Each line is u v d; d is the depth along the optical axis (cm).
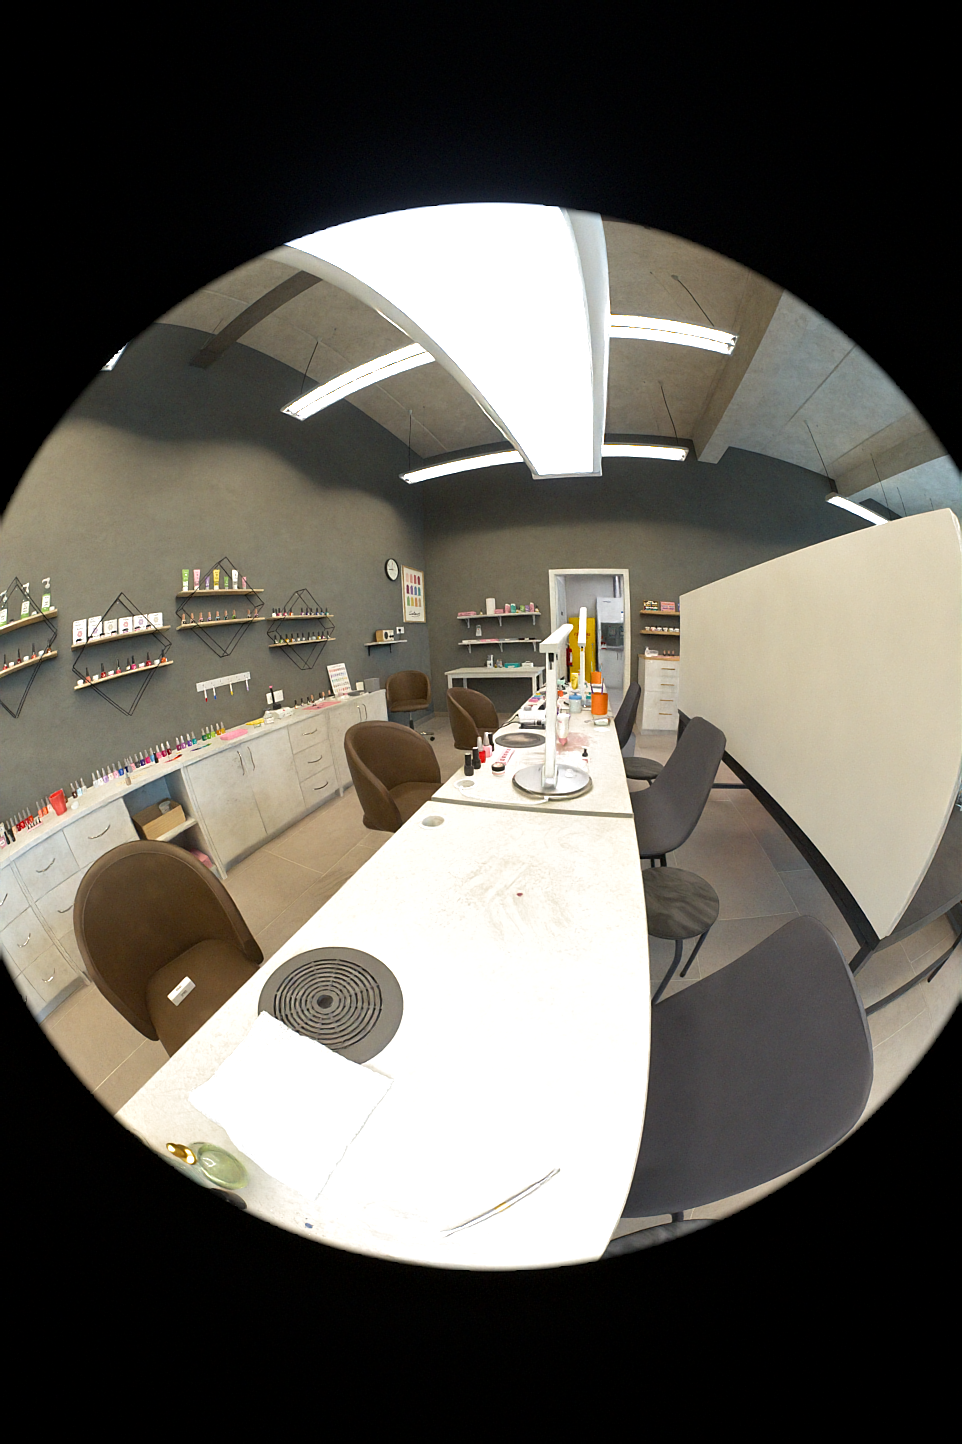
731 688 110.5
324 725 237.8
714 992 34.6
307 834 201.3
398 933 40.4
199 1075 11.1
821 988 16.2
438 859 57.6
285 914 128.6
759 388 105.7
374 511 322.0
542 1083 19.4
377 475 310.5
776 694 75.9
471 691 261.1
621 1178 6.7
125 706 111.3
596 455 11.3
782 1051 15.1
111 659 97.6
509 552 417.3
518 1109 16.6
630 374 181.7
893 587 22.7
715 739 100.4
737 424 181.6
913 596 17.9
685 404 208.9
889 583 23.5
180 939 55.2
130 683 113.4
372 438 281.0
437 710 517.8
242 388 102.3
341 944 37.3
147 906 48.6
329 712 242.5
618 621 675.4
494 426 321.1
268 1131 7.9
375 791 118.5
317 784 231.5
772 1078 12.9
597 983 31.0
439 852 59.7
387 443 310.1
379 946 37.8
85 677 80.8
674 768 129.5
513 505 393.8
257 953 62.4
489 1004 29.6
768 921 101.6
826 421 101.3
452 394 242.6
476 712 264.3
